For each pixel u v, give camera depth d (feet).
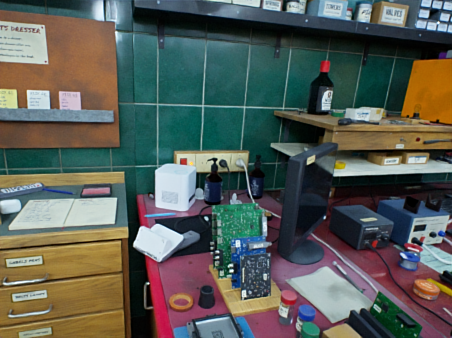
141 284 5.194
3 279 2.953
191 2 3.581
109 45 3.928
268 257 2.530
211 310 2.424
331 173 3.426
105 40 3.898
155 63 4.185
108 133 4.253
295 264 3.110
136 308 5.311
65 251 3.071
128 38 4.013
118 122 4.246
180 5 3.558
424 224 3.505
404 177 6.115
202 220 3.871
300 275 2.936
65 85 3.926
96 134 4.213
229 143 4.848
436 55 5.293
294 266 3.075
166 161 4.649
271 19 3.900
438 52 5.431
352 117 4.004
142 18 3.975
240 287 2.637
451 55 4.184
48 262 3.056
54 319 3.289
